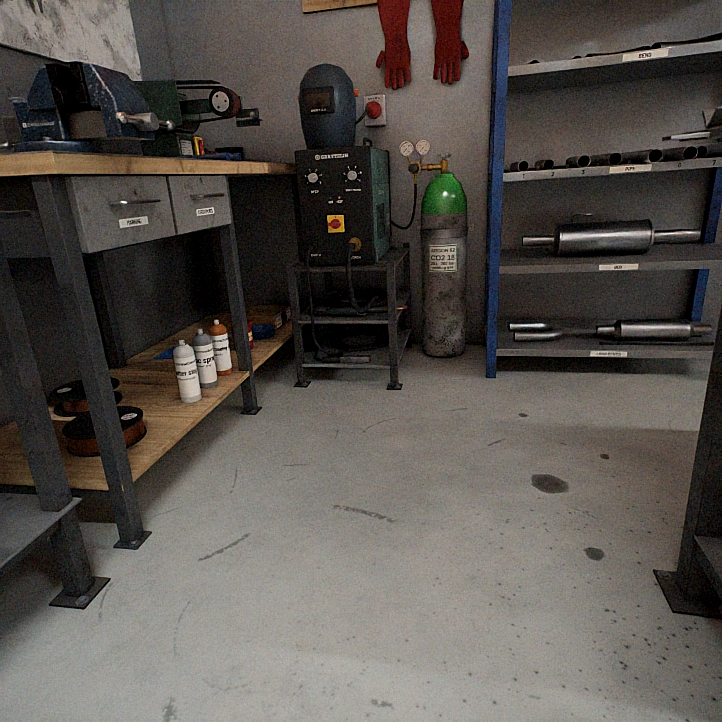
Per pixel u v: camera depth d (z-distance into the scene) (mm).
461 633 990
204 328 2533
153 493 1499
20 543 972
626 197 2268
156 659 977
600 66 1760
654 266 1915
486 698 870
